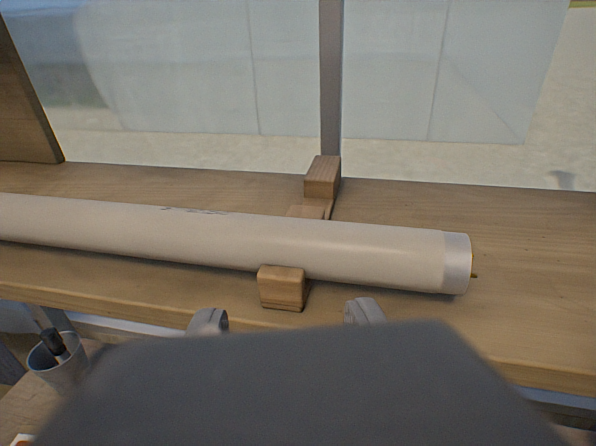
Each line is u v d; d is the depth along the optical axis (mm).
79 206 204
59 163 370
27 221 206
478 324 168
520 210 254
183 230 185
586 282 189
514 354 153
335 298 187
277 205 275
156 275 209
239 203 280
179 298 192
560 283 189
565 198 266
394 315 175
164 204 284
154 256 196
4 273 216
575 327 164
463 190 284
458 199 272
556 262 204
